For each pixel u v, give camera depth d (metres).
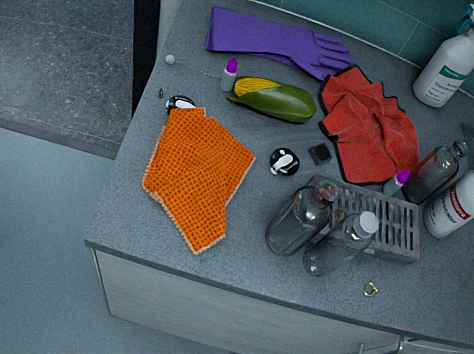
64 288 1.448
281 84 0.616
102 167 1.663
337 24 0.759
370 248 0.530
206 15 0.769
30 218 1.564
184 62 0.708
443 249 0.554
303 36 0.727
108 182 0.603
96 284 1.457
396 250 0.521
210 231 0.561
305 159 0.625
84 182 1.633
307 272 0.544
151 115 0.656
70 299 1.431
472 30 0.504
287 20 0.775
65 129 1.742
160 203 0.578
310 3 0.744
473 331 0.485
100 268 0.770
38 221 1.559
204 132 0.608
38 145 1.707
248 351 1.163
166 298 0.819
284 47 0.711
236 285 0.538
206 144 0.610
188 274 0.551
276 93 0.610
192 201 0.575
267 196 0.596
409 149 0.619
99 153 1.689
